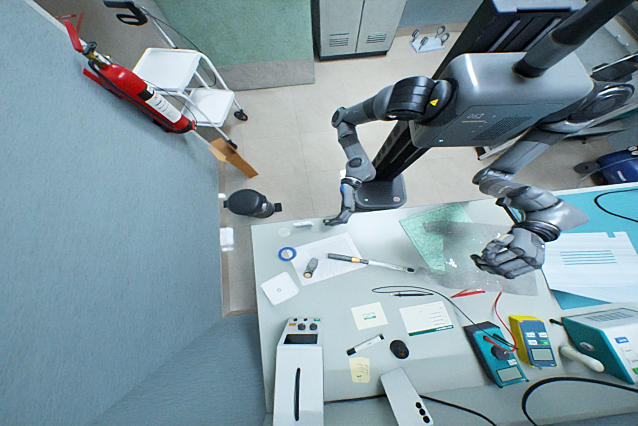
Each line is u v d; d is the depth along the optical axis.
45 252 0.530
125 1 0.941
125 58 2.120
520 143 0.529
